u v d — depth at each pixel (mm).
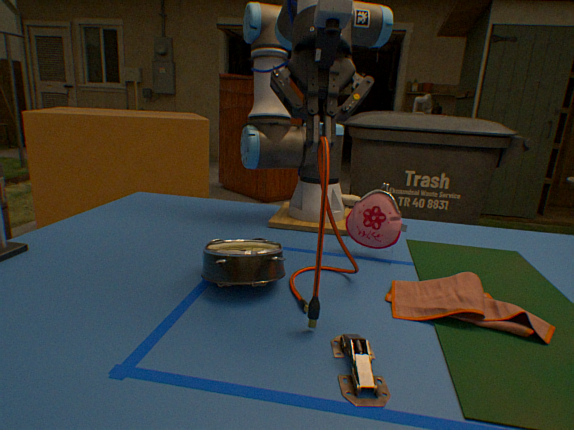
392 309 530
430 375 406
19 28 6725
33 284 545
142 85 6707
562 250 820
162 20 6307
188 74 6533
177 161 2265
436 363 426
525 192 3991
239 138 4382
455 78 5908
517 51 3680
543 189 4274
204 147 2288
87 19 6540
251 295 551
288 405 354
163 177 2266
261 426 329
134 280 575
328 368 407
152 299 524
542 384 398
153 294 538
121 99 6832
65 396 349
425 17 5762
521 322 501
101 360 399
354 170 1746
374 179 1675
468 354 440
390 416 348
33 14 6690
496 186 4022
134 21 6449
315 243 774
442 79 5940
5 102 7309
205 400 354
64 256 643
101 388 361
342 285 599
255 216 932
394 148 1620
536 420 350
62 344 420
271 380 385
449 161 1608
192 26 6323
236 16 6177
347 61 490
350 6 408
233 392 366
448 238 854
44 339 427
